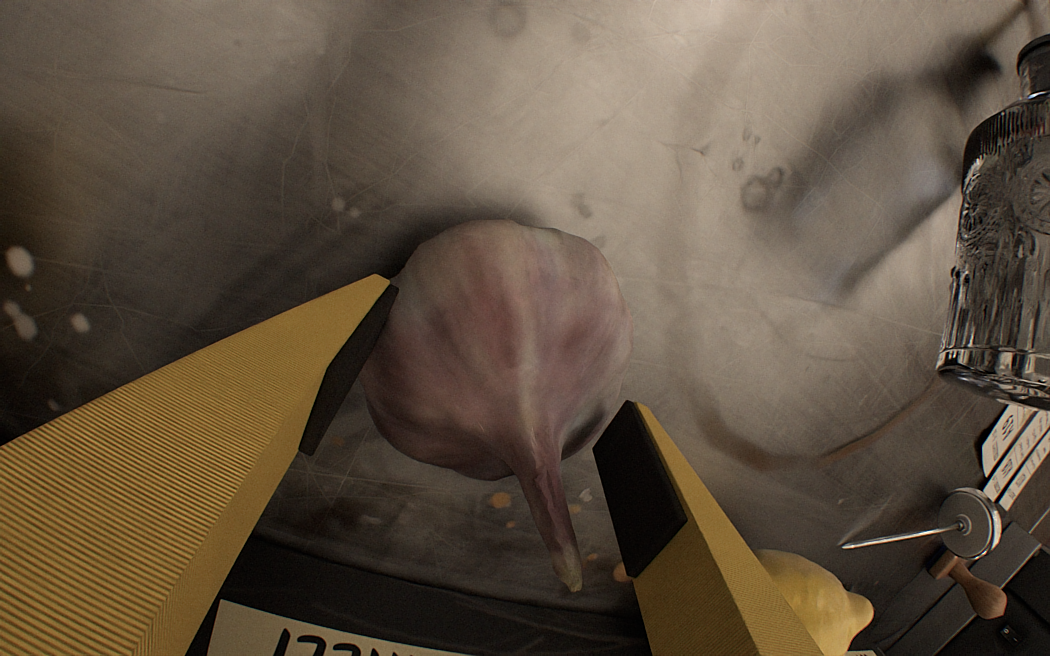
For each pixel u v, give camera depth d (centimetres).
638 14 9.5
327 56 8.3
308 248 9.9
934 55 12.0
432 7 8.5
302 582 12.3
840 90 11.7
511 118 9.9
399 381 7.9
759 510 19.7
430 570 15.4
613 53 9.8
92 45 6.7
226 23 7.5
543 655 15.3
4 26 5.9
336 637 11.4
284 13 7.7
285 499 12.6
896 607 39.2
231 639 9.5
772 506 20.0
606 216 11.6
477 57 9.2
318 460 12.3
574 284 8.2
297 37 8.0
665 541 6.2
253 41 7.8
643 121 10.7
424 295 7.9
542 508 7.1
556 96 10.0
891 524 26.8
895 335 17.4
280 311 10.3
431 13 8.5
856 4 10.6
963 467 27.6
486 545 15.6
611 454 8.5
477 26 8.9
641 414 8.6
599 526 16.8
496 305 7.6
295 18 7.8
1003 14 12.0
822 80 11.4
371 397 8.6
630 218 11.8
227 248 9.3
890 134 12.9
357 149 9.3
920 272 16.2
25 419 9.2
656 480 6.9
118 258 8.6
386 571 14.9
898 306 16.6
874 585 32.1
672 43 10.0
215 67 7.7
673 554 6.0
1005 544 43.5
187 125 8.0
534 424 7.9
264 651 9.8
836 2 10.5
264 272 9.8
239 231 9.3
